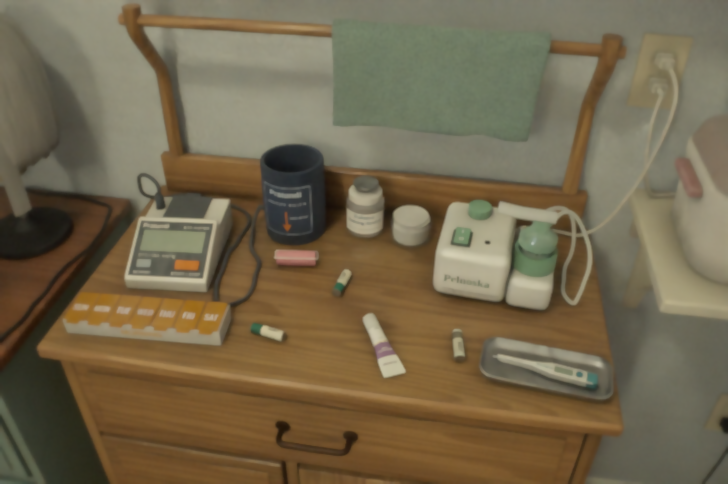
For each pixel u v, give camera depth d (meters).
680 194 0.957
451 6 0.955
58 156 1.238
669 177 1.059
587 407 0.811
